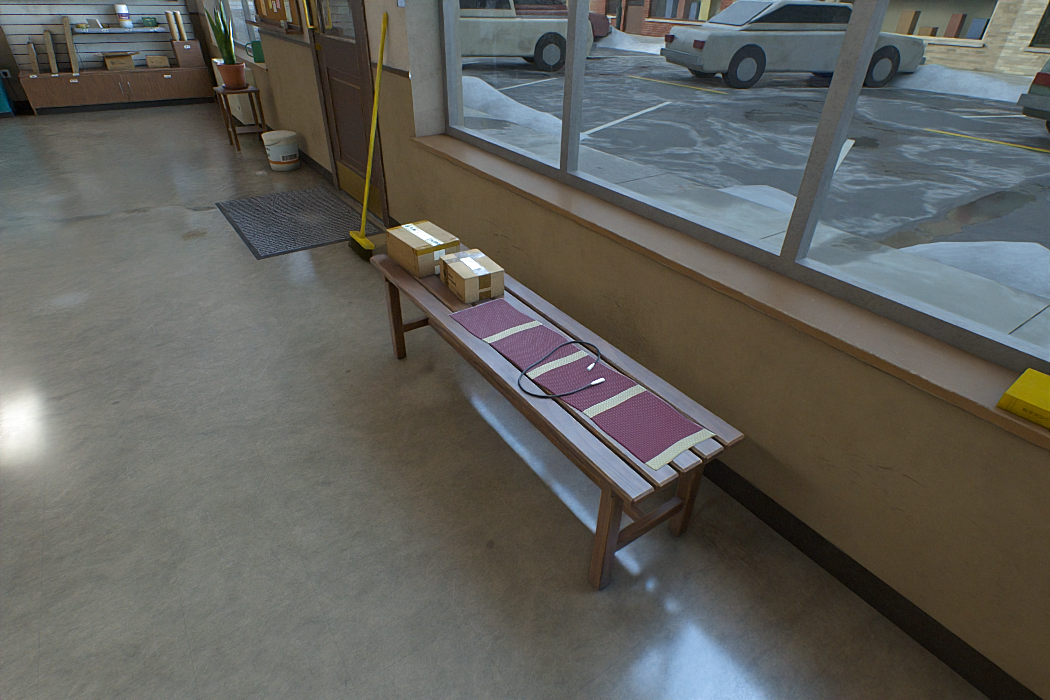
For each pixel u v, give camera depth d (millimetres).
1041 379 1150
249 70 5686
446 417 2133
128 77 6764
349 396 2227
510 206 2422
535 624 1448
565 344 1748
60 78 6427
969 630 1316
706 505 1798
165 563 1574
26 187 4307
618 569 1592
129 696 1281
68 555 1588
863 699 1313
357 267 3237
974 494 1216
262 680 1317
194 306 2808
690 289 1714
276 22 4410
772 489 1684
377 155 3491
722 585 1556
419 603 1490
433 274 2146
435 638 1411
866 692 1326
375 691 1302
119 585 1514
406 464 1920
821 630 1453
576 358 1687
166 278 3062
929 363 1254
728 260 1710
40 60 6622
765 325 1529
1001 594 1233
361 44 3178
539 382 1580
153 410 2128
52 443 1965
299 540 1649
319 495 1795
